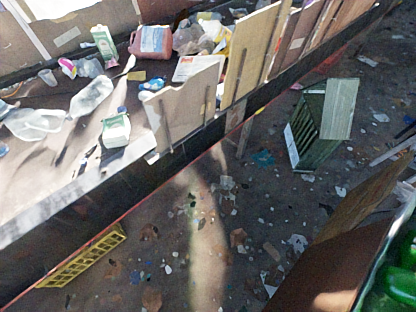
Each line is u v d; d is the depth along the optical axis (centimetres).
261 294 117.3
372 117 201.8
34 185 74.6
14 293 73.9
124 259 132.6
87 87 112.3
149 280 124.3
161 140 73.1
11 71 121.6
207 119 87.9
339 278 66.0
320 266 86.4
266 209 148.7
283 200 152.4
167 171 98.2
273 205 150.4
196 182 165.9
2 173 78.8
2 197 72.1
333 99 120.4
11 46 115.6
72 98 107.8
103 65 128.5
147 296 119.2
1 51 114.0
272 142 188.2
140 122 93.2
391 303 64.8
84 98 107.2
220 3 188.4
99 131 90.8
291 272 114.7
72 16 128.6
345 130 123.1
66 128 93.2
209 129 102.0
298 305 76.4
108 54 127.0
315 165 157.4
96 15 136.8
